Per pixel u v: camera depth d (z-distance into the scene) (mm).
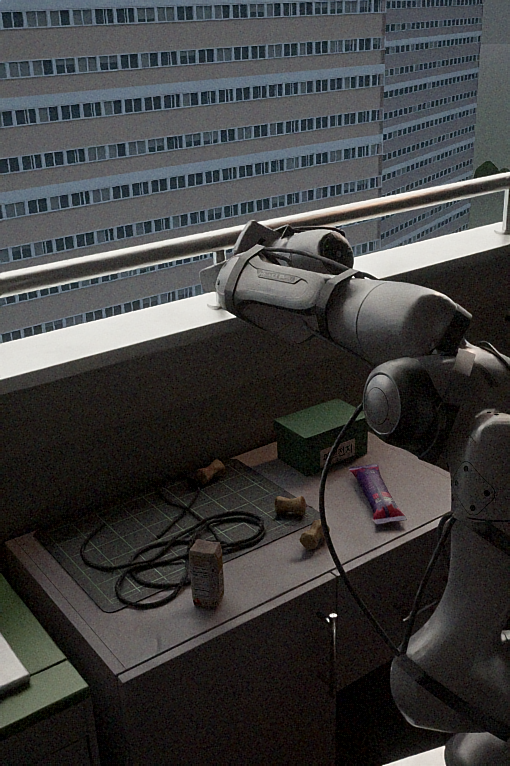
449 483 1690
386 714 2109
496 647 935
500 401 1010
